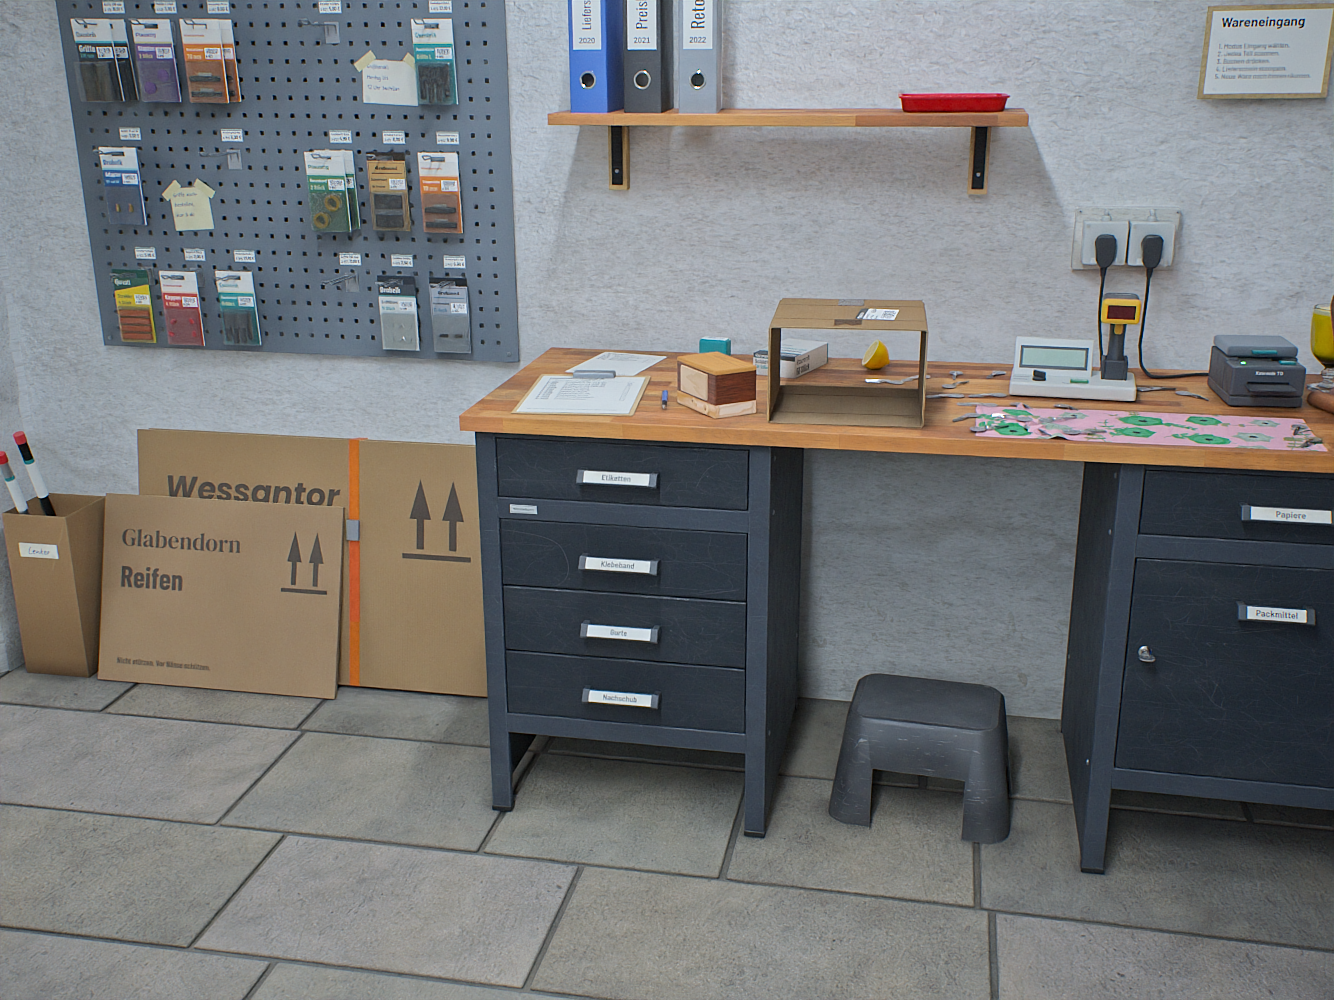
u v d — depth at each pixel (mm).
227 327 3250
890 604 3246
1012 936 2467
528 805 2894
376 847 2750
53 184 3338
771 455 2530
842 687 3334
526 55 3029
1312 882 2626
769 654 2690
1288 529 2384
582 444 2592
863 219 2986
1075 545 3119
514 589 2713
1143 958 2409
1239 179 2819
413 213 3148
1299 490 2360
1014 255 2953
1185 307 2918
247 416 3433
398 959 2415
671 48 2877
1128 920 2512
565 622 2713
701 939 2461
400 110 3082
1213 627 2461
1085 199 2891
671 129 3015
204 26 3076
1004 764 2772
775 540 2680
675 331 3143
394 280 3207
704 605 2643
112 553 3465
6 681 3481
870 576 3239
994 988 2343
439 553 3327
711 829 2801
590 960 2407
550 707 2778
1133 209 2845
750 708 2688
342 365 3336
